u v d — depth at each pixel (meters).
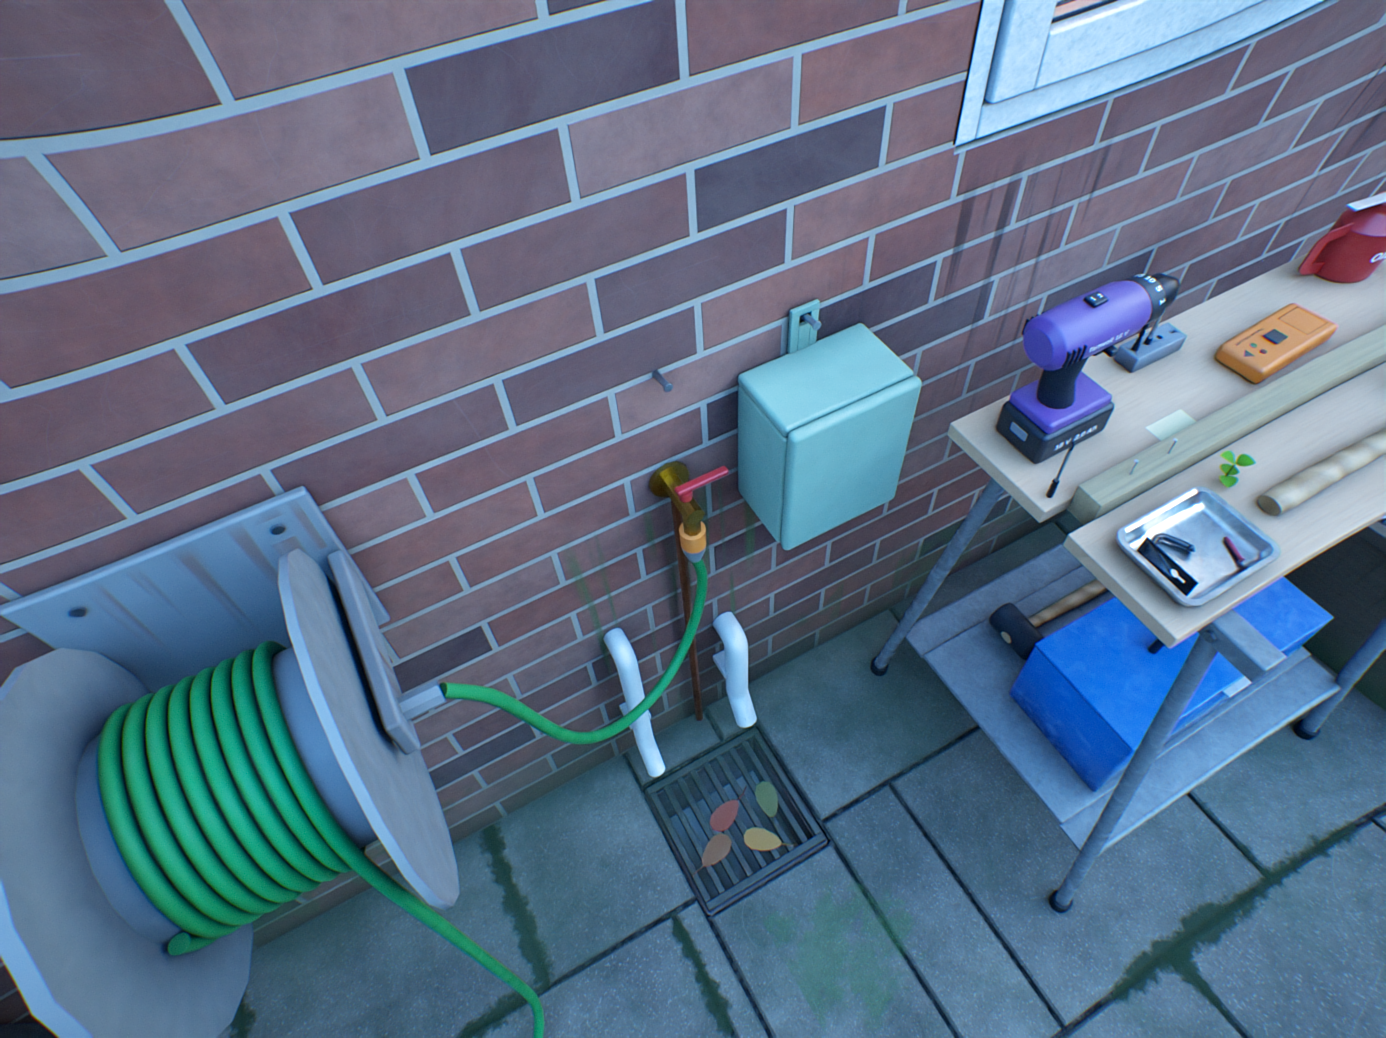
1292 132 1.233
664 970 1.359
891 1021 1.300
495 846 1.491
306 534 0.819
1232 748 1.367
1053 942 1.357
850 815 1.498
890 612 1.754
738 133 0.761
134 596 0.767
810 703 1.632
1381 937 1.362
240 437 0.723
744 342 0.959
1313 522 0.902
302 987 1.365
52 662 0.688
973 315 1.152
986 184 0.978
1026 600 1.545
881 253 0.970
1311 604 1.315
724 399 1.011
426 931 1.409
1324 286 1.141
